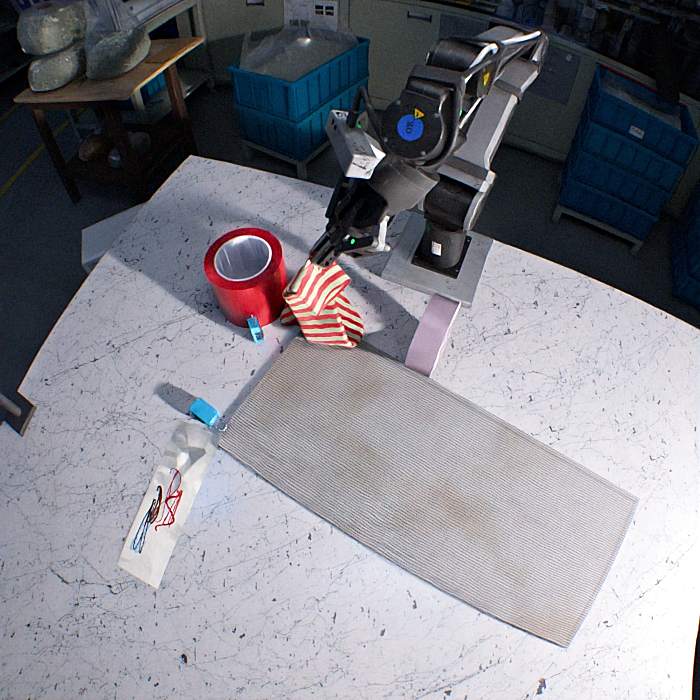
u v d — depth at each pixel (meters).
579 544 0.553
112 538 0.552
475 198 0.615
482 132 0.614
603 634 0.486
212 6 1.923
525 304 0.736
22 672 0.437
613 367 0.683
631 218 1.739
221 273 0.678
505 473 0.605
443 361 0.687
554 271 0.770
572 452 0.620
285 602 0.527
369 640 0.504
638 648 0.467
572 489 0.591
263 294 0.649
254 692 0.461
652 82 1.454
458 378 0.675
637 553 0.541
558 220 1.947
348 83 1.869
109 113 1.375
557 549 0.552
